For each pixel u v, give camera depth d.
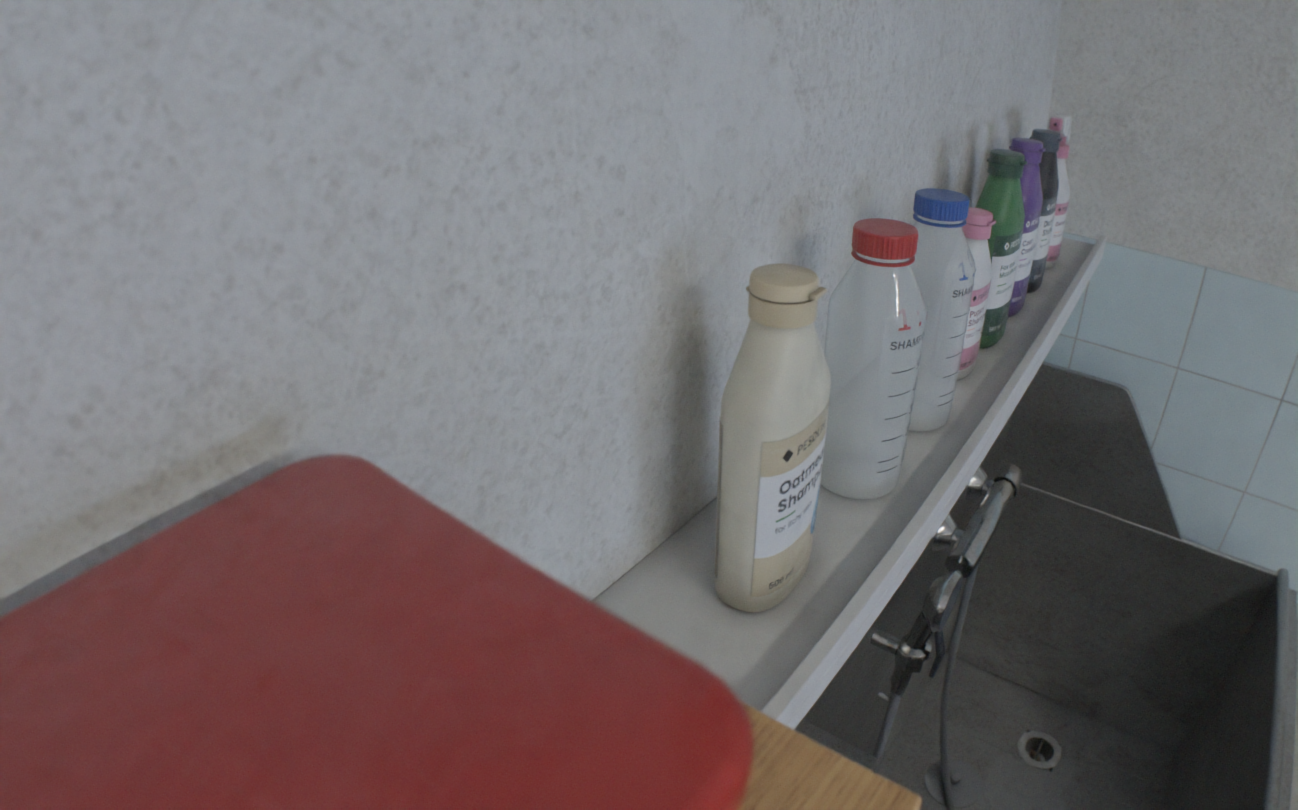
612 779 0.136
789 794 0.236
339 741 0.141
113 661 0.155
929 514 0.511
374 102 0.259
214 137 0.217
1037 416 1.271
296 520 0.206
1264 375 1.102
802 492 0.431
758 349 0.393
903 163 0.685
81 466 0.209
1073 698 1.426
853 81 0.556
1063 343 1.335
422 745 0.142
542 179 0.338
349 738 0.142
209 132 0.215
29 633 0.160
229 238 0.232
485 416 0.355
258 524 0.205
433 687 0.155
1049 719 1.419
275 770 0.134
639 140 0.383
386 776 0.135
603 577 0.477
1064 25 1.114
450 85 0.283
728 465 0.415
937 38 0.676
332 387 0.283
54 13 0.165
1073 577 1.334
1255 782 0.778
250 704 0.148
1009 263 0.739
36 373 0.191
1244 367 1.122
